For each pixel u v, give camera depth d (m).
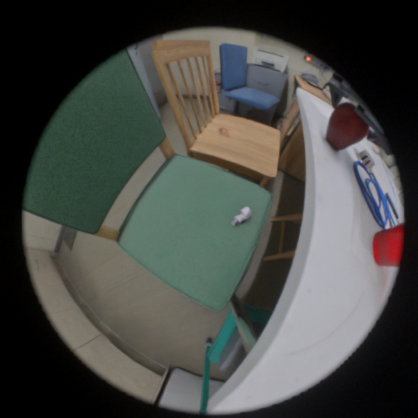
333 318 0.065
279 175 0.968
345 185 0.110
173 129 1.173
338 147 0.119
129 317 0.637
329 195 0.104
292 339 0.064
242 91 0.701
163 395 0.226
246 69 0.638
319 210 0.099
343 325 0.059
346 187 0.109
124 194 0.928
